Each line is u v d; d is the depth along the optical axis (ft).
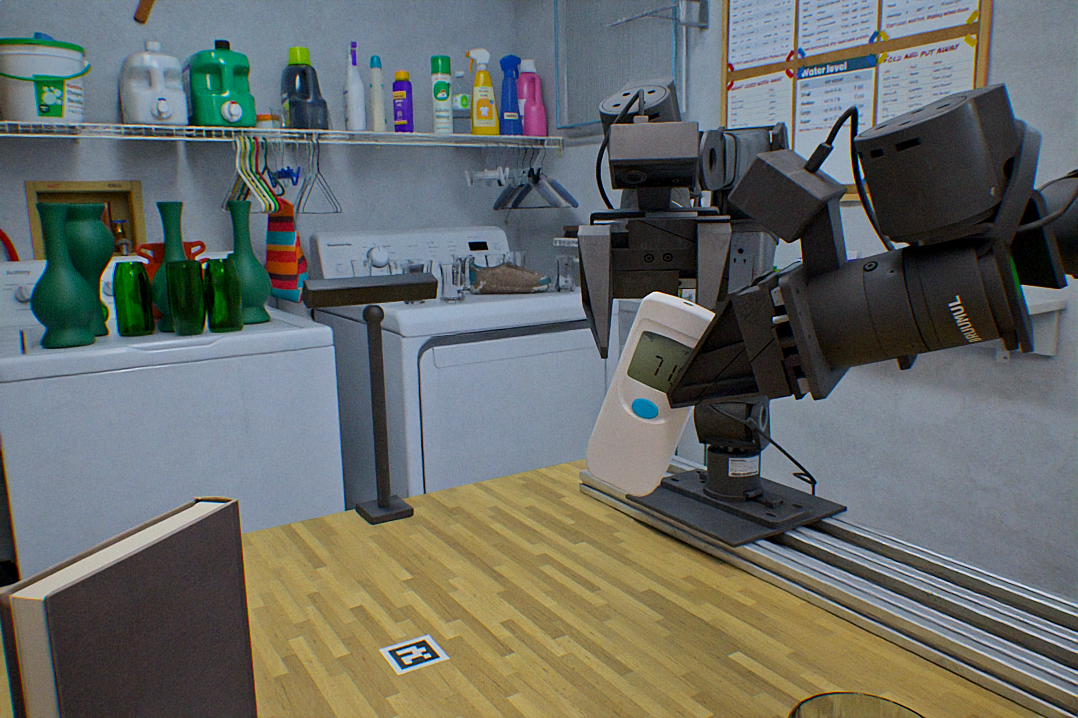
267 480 6.275
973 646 2.250
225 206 8.214
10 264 6.928
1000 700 2.171
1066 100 4.963
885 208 1.444
